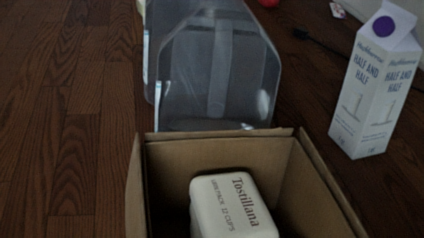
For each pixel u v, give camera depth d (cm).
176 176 42.6
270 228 34.9
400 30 50.3
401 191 54.2
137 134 38.6
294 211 42.8
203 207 36.6
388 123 58.2
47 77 72.3
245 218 35.6
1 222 42.7
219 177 40.0
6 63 75.6
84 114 63.4
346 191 53.5
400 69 52.5
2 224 42.5
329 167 57.8
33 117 61.2
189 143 40.5
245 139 41.6
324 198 36.0
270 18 112.1
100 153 55.6
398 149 63.1
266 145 42.5
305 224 40.0
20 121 59.9
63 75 73.5
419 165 59.8
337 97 76.3
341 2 131.1
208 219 35.4
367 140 58.5
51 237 42.2
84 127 60.4
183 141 40.3
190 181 43.4
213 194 37.9
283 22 110.3
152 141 39.8
